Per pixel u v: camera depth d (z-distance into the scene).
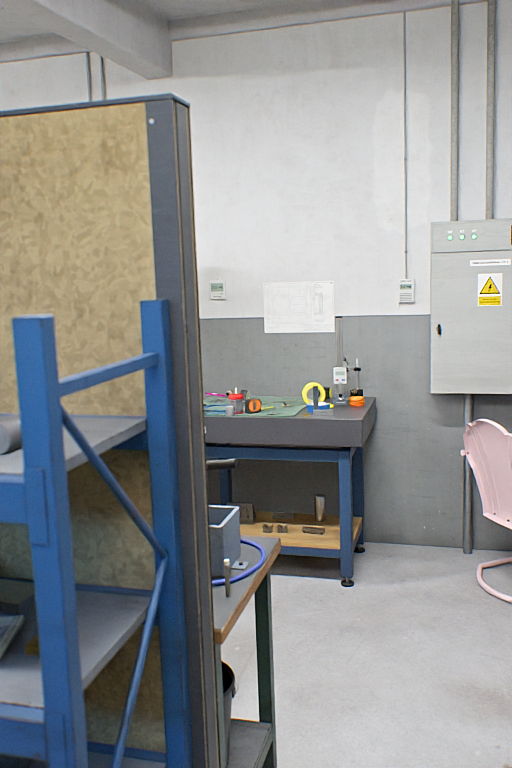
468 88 3.916
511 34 3.823
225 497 4.465
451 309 3.899
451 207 3.961
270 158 4.252
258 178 4.288
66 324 1.629
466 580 3.869
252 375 4.480
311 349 4.358
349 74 4.066
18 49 4.504
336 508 4.466
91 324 1.613
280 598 3.740
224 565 1.949
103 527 1.683
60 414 1.131
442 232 3.854
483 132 3.929
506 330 3.841
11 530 1.751
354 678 2.993
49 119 1.567
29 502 1.127
